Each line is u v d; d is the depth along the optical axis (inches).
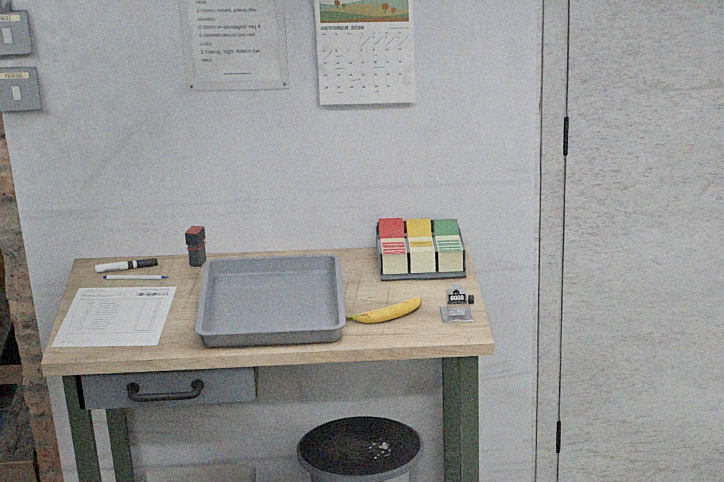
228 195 135.06
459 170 137.08
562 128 136.61
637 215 142.47
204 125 131.60
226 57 128.83
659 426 154.52
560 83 134.44
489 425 150.87
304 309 126.68
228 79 129.78
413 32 129.69
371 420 141.18
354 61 130.18
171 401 121.91
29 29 124.92
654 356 150.34
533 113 135.44
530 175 138.33
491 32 131.24
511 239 141.21
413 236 135.18
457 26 130.55
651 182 141.02
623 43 134.01
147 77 128.82
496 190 138.57
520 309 144.97
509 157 137.17
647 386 151.95
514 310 144.93
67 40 126.33
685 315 148.55
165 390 121.35
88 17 125.65
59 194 132.75
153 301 127.85
